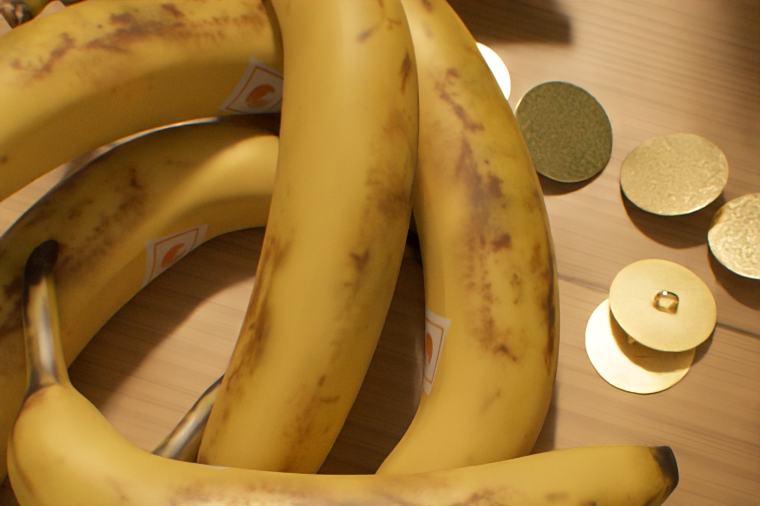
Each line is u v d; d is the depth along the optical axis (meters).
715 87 0.404
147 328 0.377
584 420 0.370
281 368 0.315
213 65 0.343
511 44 0.408
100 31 0.322
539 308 0.341
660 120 0.400
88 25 0.321
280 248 0.315
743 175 0.395
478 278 0.336
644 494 0.317
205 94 0.348
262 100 0.365
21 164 0.309
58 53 0.313
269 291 0.317
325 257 0.308
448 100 0.340
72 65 0.314
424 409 0.345
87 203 0.347
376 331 0.323
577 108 0.393
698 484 0.365
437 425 0.337
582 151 0.392
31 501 0.302
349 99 0.305
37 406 0.310
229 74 0.349
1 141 0.300
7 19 0.331
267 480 0.300
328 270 0.308
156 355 0.375
